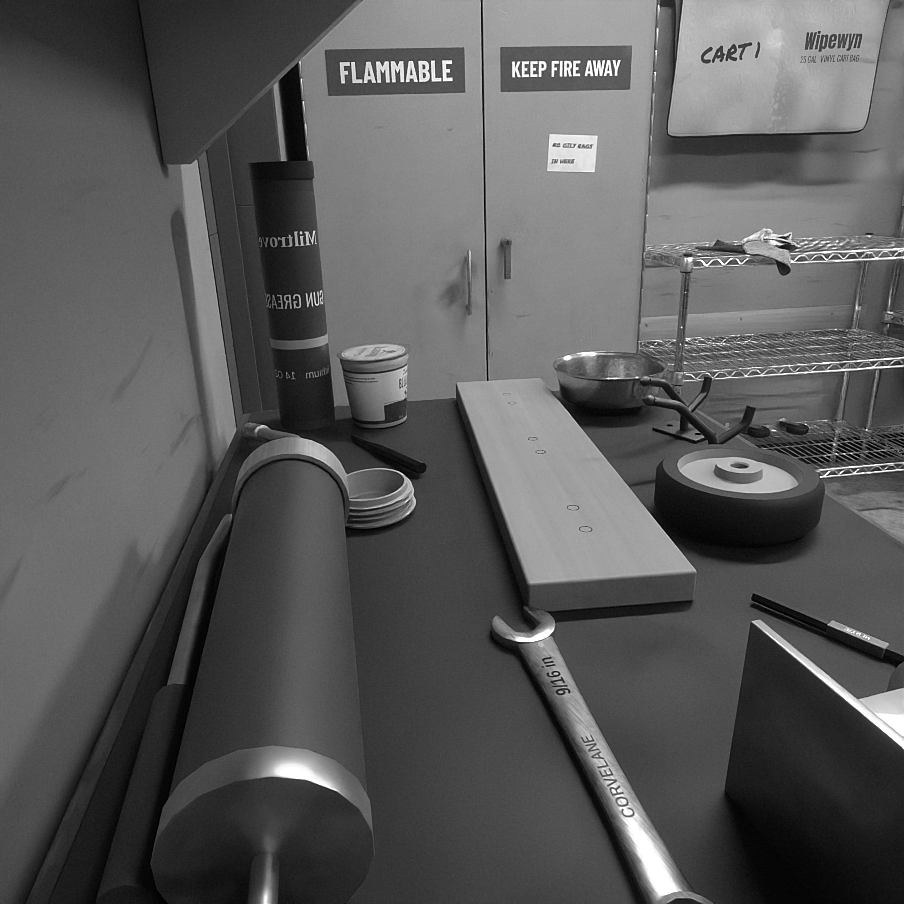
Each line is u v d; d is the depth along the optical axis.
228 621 0.270
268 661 0.239
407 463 0.553
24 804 0.274
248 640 0.251
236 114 0.559
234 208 1.598
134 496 0.435
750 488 0.437
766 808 0.236
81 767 0.328
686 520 0.435
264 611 0.267
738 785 0.250
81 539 0.350
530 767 0.272
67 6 0.385
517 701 0.308
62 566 0.326
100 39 0.436
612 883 0.226
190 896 0.202
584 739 0.277
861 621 0.353
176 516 0.526
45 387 0.324
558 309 1.996
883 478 2.675
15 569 0.283
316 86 1.721
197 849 0.197
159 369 0.512
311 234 0.616
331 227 1.839
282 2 0.536
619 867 0.231
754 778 0.240
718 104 2.207
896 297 2.635
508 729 0.292
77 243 0.375
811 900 0.218
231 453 0.621
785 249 2.105
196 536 0.473
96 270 0.400
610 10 1.748
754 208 2.446
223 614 0.278
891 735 0.183
